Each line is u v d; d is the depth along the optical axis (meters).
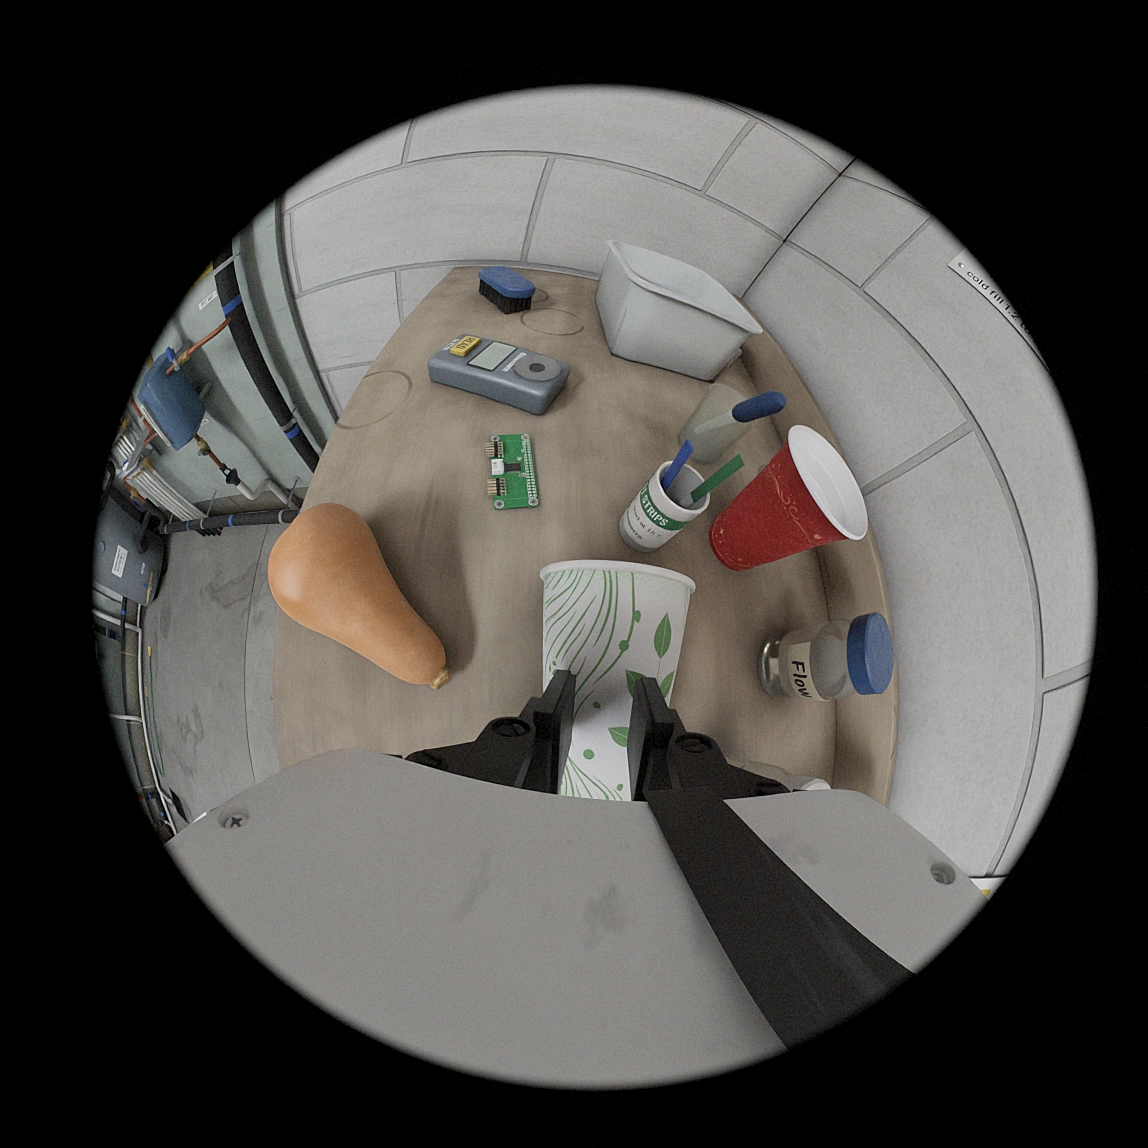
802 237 0.166
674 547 0.225
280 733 0.112
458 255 0.261
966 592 0.123
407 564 0.169
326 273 0.176
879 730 0.181
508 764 0.052
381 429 0.184
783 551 0.180
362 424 0.180
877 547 0.216
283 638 0.130
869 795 0.167
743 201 0.150
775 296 0.278
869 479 0.223
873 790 0.165
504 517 0.194
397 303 0.317
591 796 0.116
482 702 0.162
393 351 0.205
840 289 0.169
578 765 0.119
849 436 0.238
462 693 0.160
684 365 0.281
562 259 0.304
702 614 0.217
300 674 0.129
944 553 0.146
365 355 0.404
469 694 0.161
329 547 0.104
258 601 0.744
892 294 0.104
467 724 0.156
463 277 0.270
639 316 0.218
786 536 0.166
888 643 0.142
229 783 0.439
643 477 0.235
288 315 0.200
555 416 0.229
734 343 0.240
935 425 0.131
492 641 0.173
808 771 0.210
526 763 0.057
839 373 0.227
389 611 0.127
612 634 0.121
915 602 0.177
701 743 0.069
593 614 0.123
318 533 0.100
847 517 0.160
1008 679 0.067
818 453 0.165
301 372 0.349
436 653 0.141
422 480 0.185
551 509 0.205
